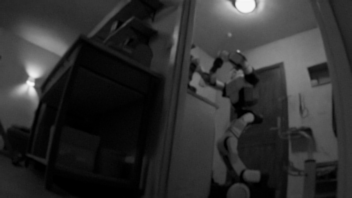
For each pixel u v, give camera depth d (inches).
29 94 164.52
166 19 72.56
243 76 86.60
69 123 70.76
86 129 74.98
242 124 81.71
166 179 49.26
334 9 30.85
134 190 48.77
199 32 145.76
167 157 50.88
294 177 102.32
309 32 122.98
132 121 65.14
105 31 96.73
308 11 109.29
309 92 112.66
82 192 47.47
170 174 49.80
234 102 87.71
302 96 114.38
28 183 33.62
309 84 114.07
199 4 121.67
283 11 114.62
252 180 75.04
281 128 118.86
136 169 50.61
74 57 46.68
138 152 52.27
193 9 70.29
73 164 45.92
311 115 107.57
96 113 80.11
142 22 69.47
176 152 53.14
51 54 185.70
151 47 72.72
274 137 120.15
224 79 164.14
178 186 59.20
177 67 59.27
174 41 62.82
